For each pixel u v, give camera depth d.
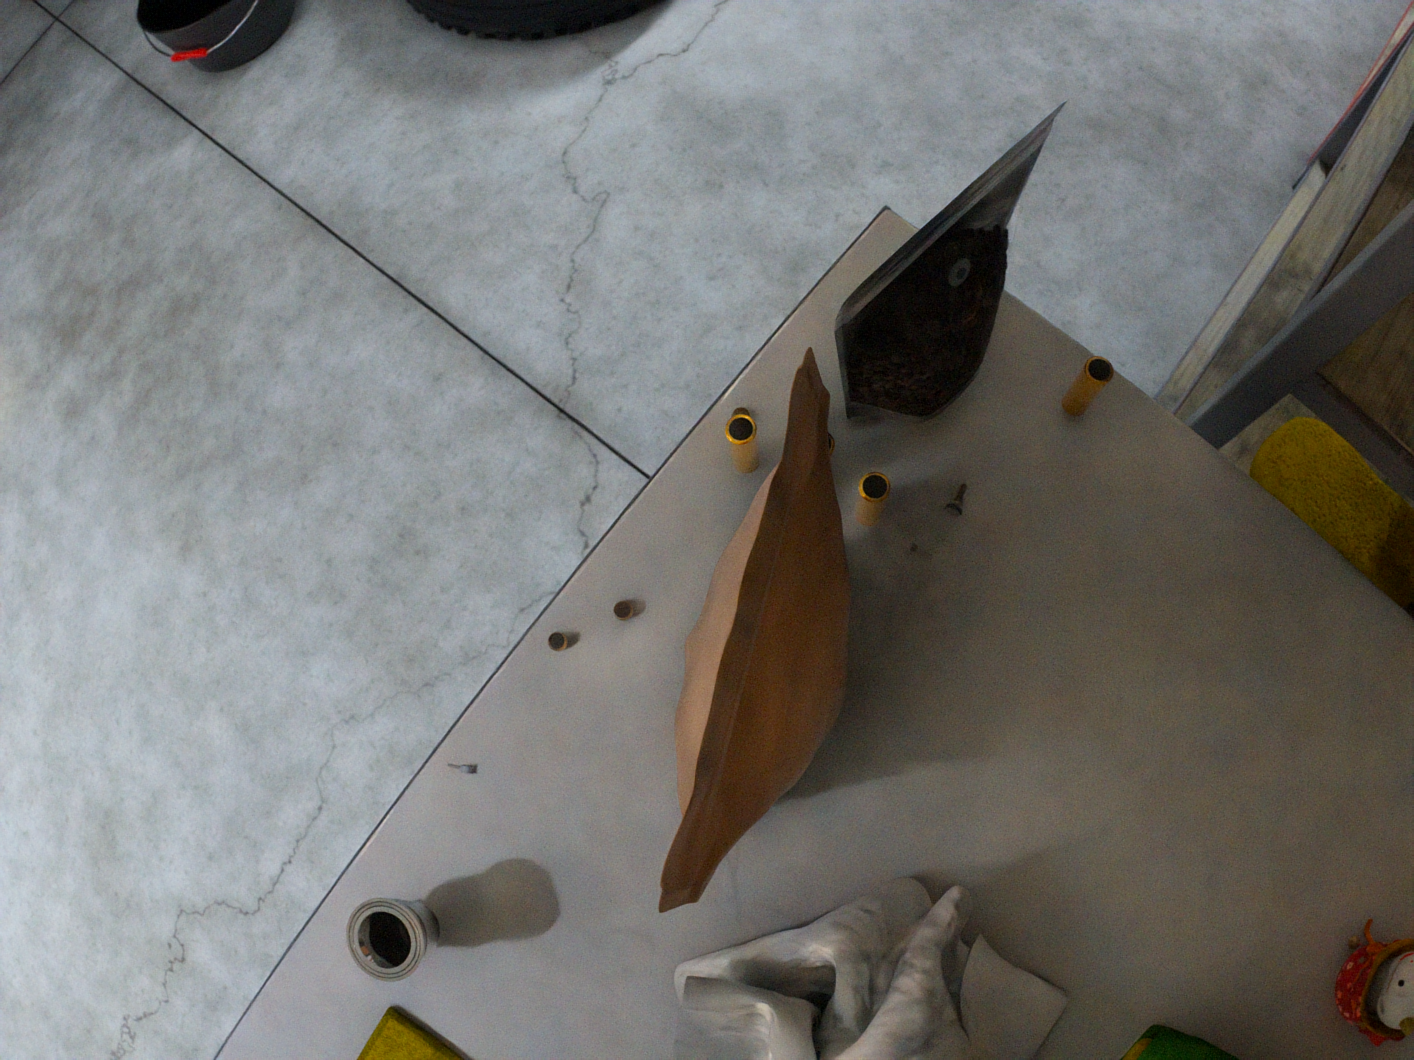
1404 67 1.111
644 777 0.656
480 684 1.544
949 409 0.691
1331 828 0.647
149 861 1.499
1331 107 1.702
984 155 1.675
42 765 1.521
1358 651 0.665
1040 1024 0.617
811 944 0.585
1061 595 0.672
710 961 0.617
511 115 1.694
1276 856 0.645
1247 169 1.676
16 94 1.759
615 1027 0.631
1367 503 0.957
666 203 1.662
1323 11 1.743
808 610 0.443
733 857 0.648
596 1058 0.628
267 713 1.538
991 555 0.676
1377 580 0.945
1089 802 0.652
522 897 0.644
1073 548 0.677
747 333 1.626
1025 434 0.688
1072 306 1.632
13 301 1.664
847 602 0.487
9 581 1.573
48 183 1.708
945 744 0.658
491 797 0.654
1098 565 0.675
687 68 1.705
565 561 1.572
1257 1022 0.627
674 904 0.373
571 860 0.648
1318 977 0.631
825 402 0.429
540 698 0.663
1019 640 0.668
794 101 1.692
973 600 0.672
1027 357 0.697
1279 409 1.034
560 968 0.637
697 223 1.656
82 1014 1.451
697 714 0.443
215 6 1.752
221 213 1.676
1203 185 1.669
